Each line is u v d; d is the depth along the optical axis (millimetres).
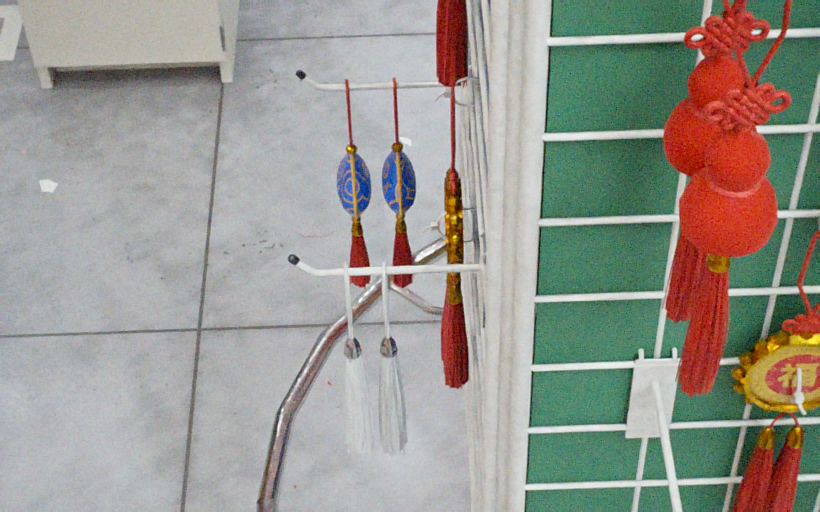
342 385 1910
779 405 737
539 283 697
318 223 2109
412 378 1915
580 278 695
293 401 1138
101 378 1928
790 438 757
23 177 2188
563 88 613
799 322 695
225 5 2265
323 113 2268
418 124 2245
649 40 590
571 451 792
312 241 2085
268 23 2421
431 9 2435
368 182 952
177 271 2053
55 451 1851
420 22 2413
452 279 904
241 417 1879
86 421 1881
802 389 728
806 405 736
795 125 627
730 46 552
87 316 2001
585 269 691
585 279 696
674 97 617
